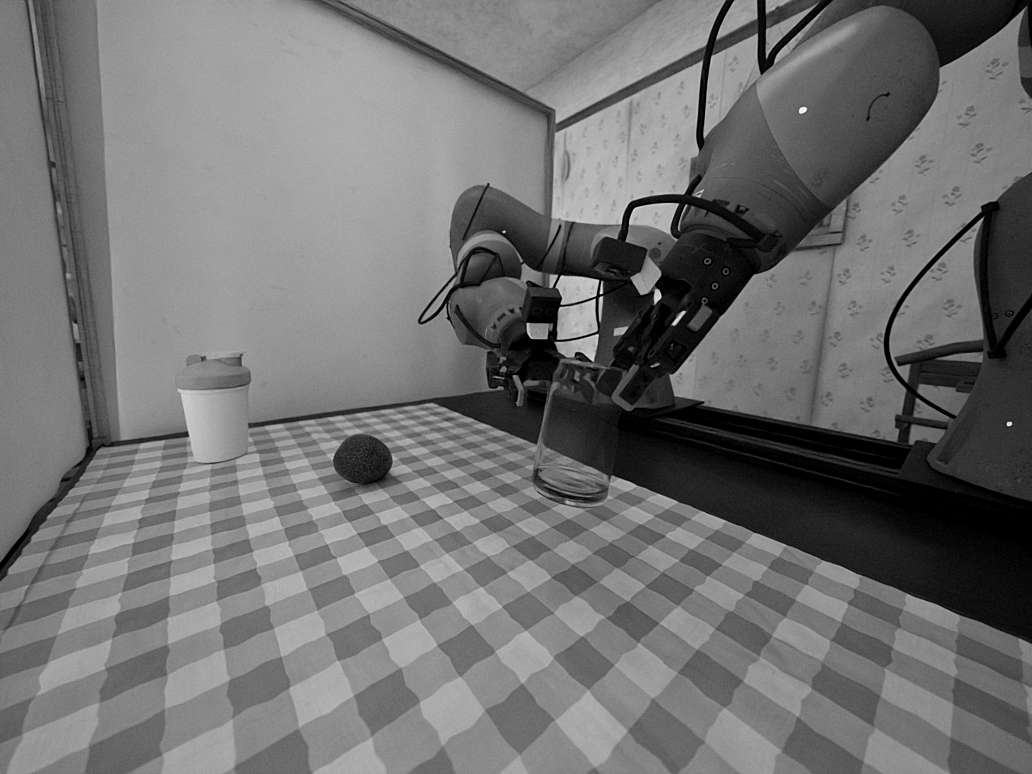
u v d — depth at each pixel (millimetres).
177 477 584
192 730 233
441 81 1071
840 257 1379
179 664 277
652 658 290
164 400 781
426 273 1117
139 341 745
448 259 1151
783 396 1546
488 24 1981
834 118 285
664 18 1806
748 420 869
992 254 516
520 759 222
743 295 1632
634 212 2001
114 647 290
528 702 255
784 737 236
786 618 332
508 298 596
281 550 411
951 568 406
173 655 284
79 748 223
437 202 1110
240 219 822
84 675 267
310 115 883
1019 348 490
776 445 679
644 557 412
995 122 1095
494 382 452
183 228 769
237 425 658
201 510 490
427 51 1011
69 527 445
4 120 490
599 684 268
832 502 550
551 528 465
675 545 436
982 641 312
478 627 315
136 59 699
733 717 248
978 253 537
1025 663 292
